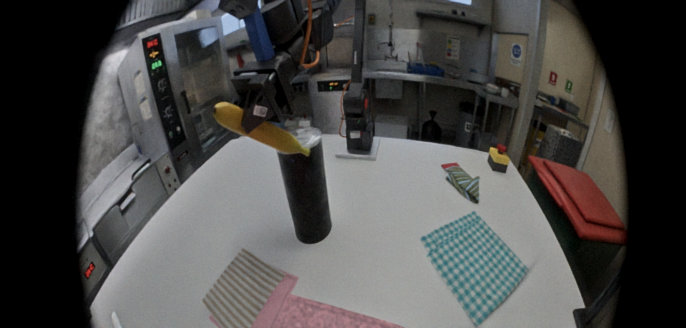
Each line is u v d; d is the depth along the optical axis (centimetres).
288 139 30.6
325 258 43.9
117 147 98.7
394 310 34.7
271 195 61.5
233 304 35.8
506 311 30.8
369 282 39.2
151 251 45.7
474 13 200.1
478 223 47.0
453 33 226.1
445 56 247.0
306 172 37.5
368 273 40.7
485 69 236.1
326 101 263.3
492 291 33.8
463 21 212.0
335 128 282.1
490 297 32.9
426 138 274.5
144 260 42.9
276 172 71.4
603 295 17.7
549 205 60.9
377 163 70.9
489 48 217.8
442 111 293.0
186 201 63.8
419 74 222.7
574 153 129.6
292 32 24.9
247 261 43.5
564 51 162.4
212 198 63.3
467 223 47.9
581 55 146.5
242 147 93.0
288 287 38.8
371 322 33.1
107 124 83.5
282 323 33.3
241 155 86.1
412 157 73.1
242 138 103.6
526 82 141.8
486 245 42.0
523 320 28.6
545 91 210.9
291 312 34.9
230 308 35.1
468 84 204.4
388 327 32.2
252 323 32.8
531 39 119.8
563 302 27.9
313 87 255.7
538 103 154.9
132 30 78.2
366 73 233.1
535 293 31.6
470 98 267.5
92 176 74.3
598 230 37.3
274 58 25.2
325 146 83.2
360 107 64.1
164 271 40.7
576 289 28.6
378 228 49.3
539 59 118.7
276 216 54.4
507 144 191.7
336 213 53.9
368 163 71.2
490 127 226.4
